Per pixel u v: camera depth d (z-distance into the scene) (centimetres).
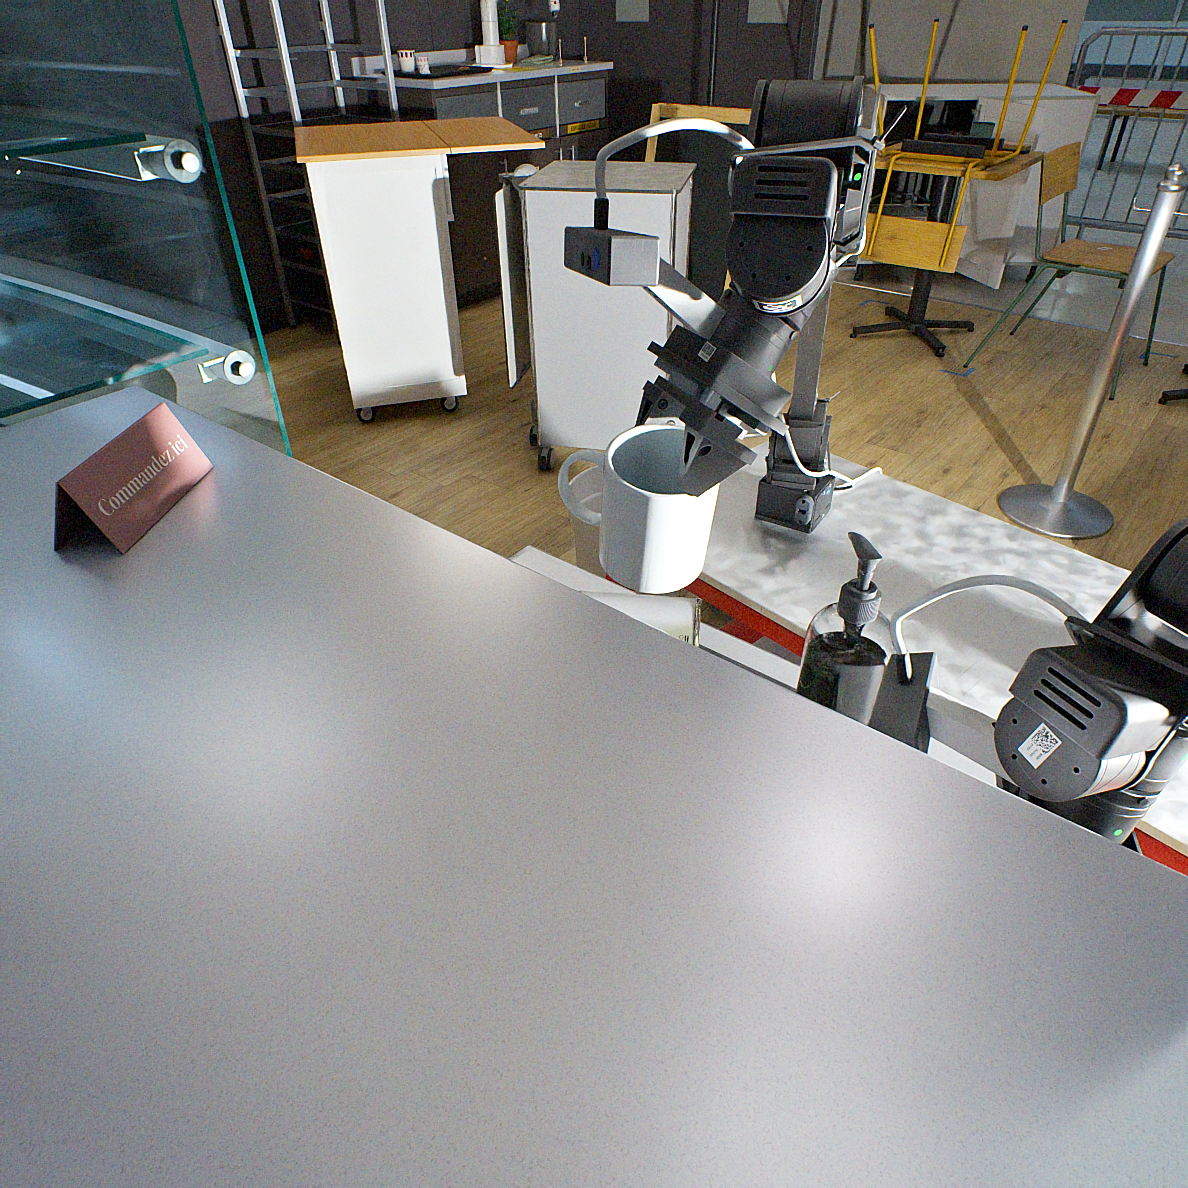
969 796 36.1
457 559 51.7
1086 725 39.8
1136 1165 24.8
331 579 50.1
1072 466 243.3
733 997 29.1
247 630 46.2
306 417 319.1
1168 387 331.5
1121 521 250.1
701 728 39.7
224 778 37.5
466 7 418.8
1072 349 367.0
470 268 412.1
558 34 435.1
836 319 404.0
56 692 42.3
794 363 357.8
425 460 288.6
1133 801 45.5
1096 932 30.9
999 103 381.6
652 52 460.4
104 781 37.5
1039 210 317.4
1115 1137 25.4
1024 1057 27.3
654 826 35.1
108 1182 24.8
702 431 49.8
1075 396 325.6
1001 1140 25.4
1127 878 32.7
